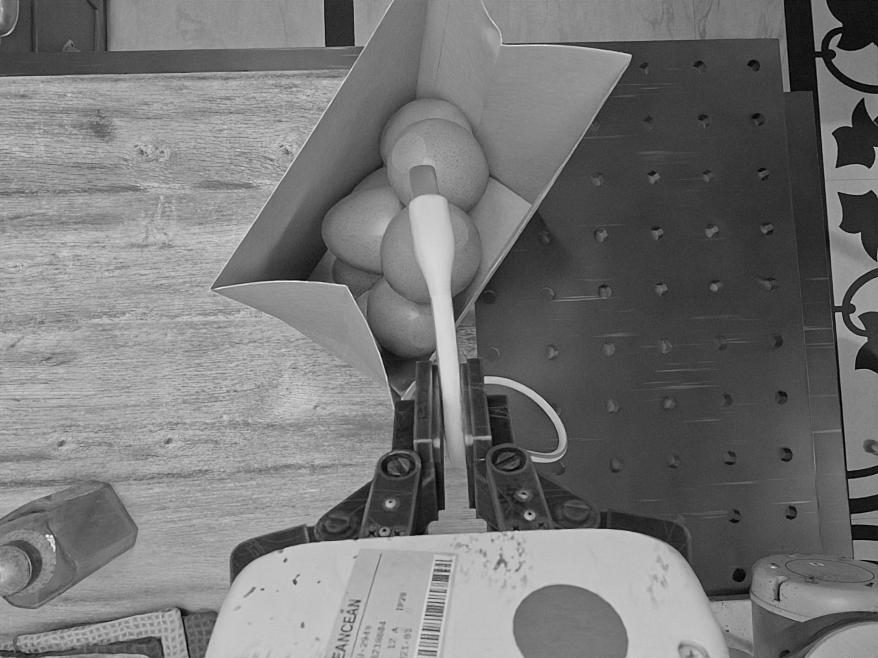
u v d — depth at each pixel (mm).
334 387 558
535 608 121
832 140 1433
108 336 550
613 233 583
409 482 163
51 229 553
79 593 535
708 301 584
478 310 572
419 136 368
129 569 538
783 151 597
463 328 568
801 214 598
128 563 539
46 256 551
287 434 553
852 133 1437
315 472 552
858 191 1429
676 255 585
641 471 571
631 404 574
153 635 515
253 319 558
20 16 997
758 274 588
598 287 579
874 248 1423
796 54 1442
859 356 1405
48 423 542
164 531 542
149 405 548
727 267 587
